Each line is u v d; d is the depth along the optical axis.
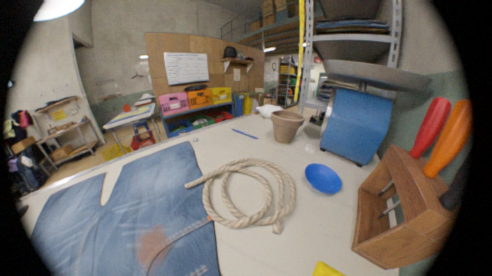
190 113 2.040
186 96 1.417
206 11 2.961
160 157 0.277
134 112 1.209
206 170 0.246
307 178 0.197
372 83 0.164
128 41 1.936
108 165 0.224
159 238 0.102
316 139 0.361
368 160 0.181
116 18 1.353
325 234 0.103
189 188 0.193
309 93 6.181
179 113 1.427
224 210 0.159
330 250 0.082
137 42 2.131
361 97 0.182
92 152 1.249
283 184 0.193
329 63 0.183
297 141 0.355
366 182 0.136
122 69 2.174
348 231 0.095
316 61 3.846
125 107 1.357
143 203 0.147
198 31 3.193
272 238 0.115
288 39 2.835
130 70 2.358
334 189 0.161
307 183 0.197
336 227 0.107
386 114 0.138
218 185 0.207
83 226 0.065
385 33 0.154
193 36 1.464
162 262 0.075
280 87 4.000
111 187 0.162
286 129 0.300
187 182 0.206
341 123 0.220
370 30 0.189
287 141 0.330
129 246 0.078
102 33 1.299
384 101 0.141
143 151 0.307
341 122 0.220
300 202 0.161
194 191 0.188
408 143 0.108
